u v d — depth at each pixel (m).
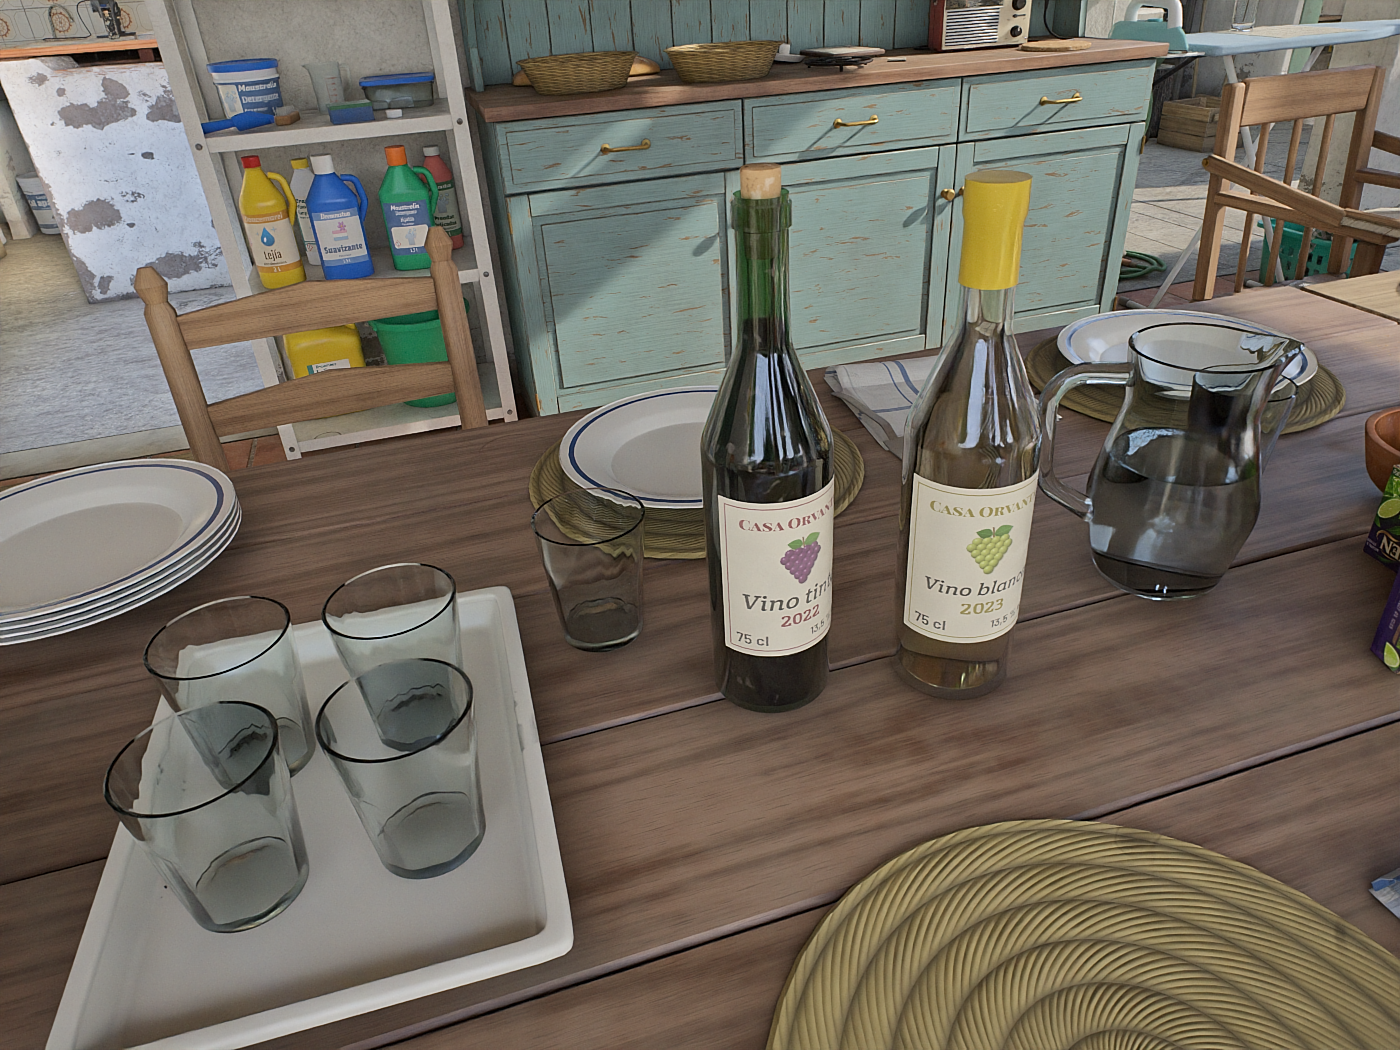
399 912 0.463
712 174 2.350
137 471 0.818
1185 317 1.041
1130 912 0.440
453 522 0.794
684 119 2.263
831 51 2.565
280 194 2.245
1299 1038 0.386
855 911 0.448
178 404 1.122
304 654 0.634
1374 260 1.408
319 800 0.528
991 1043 0.391
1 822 0.532
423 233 2.356
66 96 3.682
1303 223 1.490
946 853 0.473
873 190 2.503
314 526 0.801
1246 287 3.475
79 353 3.500
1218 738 0.539
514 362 2.909
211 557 0.720
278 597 0.711
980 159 2.552
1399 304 1.123
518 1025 0.414
